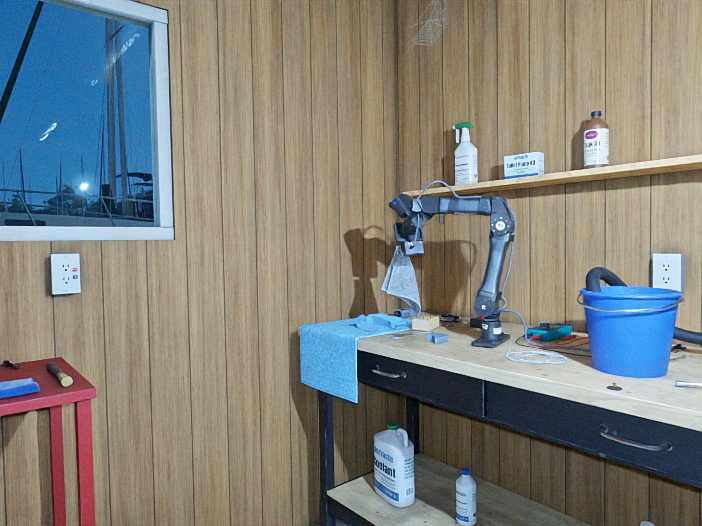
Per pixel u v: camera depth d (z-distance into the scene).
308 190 2.111
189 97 1.775
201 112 1.805
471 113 2.086
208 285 1.833
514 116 1.932
